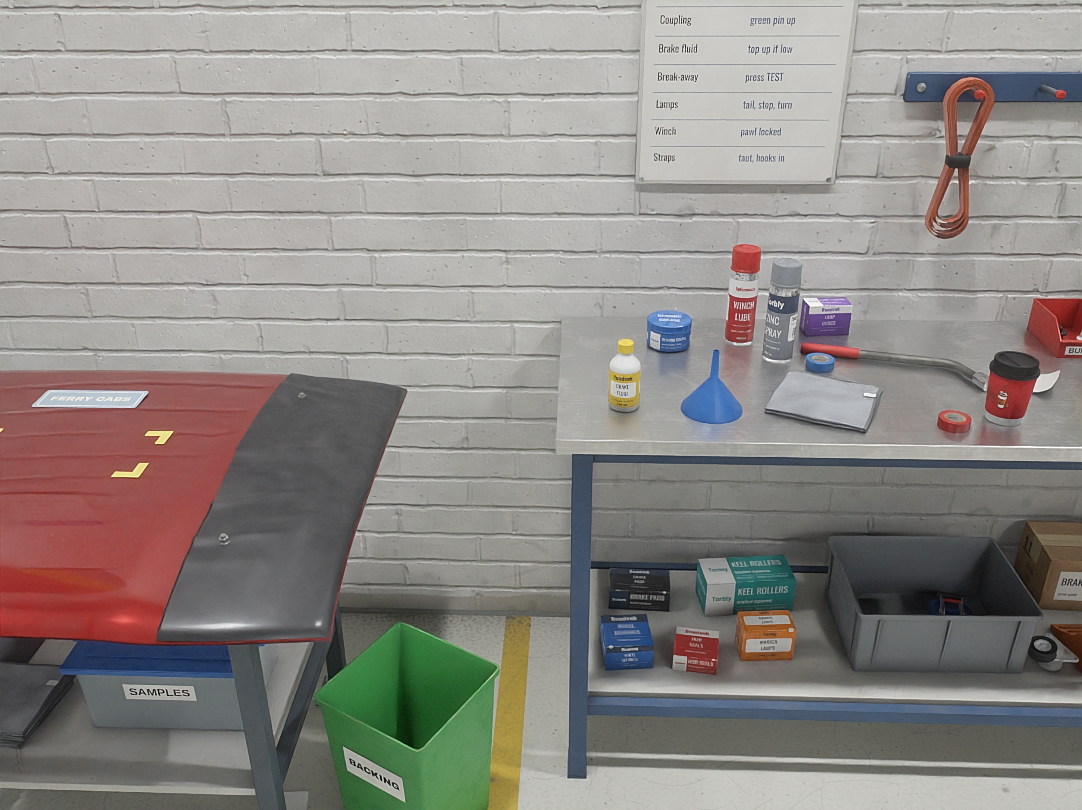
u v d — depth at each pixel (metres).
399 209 2.246
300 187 2.232
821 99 2.091
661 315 2.181
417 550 2.676
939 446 1.788
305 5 2.055
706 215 2.223
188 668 1.938
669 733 2.364
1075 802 2.178
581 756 2.216
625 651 2.220
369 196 2.235
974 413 1.896
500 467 2.546
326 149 2.190
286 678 2.159
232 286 2.348
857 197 2.191
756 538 2.614
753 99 2.096
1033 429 1.838
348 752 1.955
